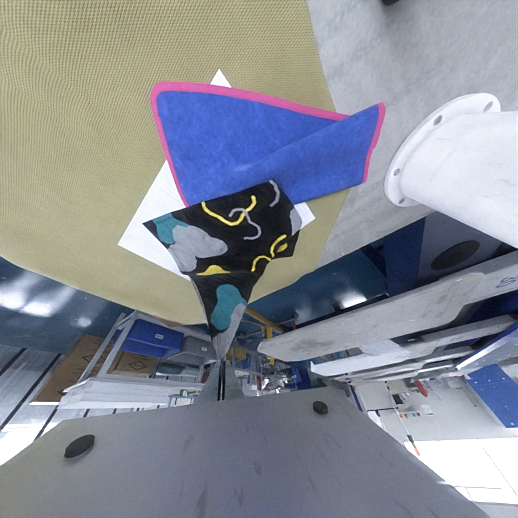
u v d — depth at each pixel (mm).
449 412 4619
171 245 282
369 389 3009
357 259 1555
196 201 223
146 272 328
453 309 586
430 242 438
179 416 59
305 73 152
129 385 1308
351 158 198
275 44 139
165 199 226
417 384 3785
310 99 164
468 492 3845
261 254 305
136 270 322
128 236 264
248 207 234
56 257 284
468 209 153
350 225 281
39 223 238
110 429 53
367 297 2110
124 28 127
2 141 169
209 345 2263
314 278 1723
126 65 141
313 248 312
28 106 153
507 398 3952
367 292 2017
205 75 148
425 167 183
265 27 132
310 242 301
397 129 188
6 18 119
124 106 159
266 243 280
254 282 283
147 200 225
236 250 297
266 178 200
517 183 120
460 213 163
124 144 180
